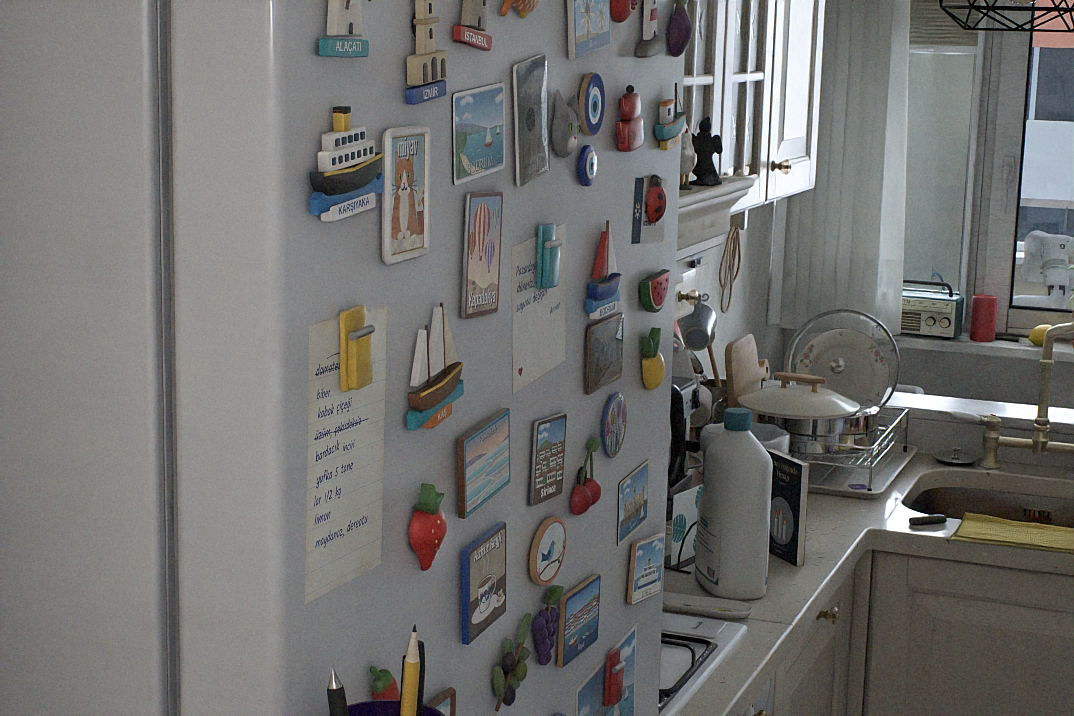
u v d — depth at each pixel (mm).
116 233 904
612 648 1444
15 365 942
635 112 1339
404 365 1022
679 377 3593
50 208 917
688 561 3072
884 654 3373
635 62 1361
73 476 940
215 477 909
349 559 978
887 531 3306
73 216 912
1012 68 4923
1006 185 4932
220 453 905
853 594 3377
